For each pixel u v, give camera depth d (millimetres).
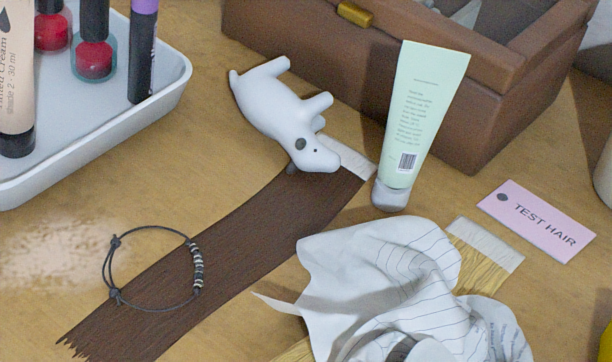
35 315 538
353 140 639
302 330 540
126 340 529
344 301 543
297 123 609
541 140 647
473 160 612
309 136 604
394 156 570
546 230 593
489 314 523
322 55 652
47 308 542
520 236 591
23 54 552
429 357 472
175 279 557
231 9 687
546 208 605
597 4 614
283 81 674
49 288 551
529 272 574
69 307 543
